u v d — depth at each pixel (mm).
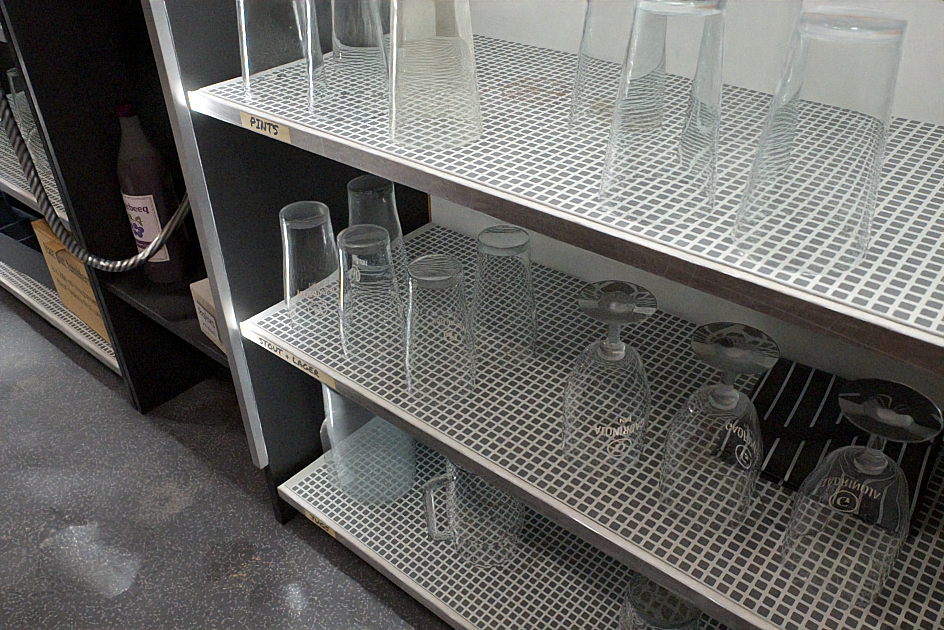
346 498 1174
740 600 657
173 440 1434
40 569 1198
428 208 1262
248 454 1399
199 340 1181
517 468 791
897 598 656
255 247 1015
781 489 760
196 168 908
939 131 706
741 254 526
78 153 1224
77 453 1410
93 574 1188
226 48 883
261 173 981
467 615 1002
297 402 1182
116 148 1269
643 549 705
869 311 468
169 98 859
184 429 1459
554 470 788
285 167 1007
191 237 1438
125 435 1448
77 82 1185
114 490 1332
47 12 1119
